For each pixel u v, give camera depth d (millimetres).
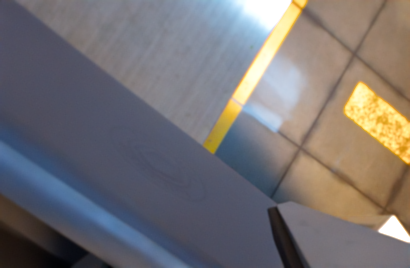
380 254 71
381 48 1377
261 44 441
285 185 1302
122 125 156
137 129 162
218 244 138
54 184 70
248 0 434
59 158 85
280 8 445
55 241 222
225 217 157
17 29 160
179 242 91
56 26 382
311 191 1330
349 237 80
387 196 1415
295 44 1286
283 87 1282
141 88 407
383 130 1396
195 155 183
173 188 146
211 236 139
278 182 1295
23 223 219
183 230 129
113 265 83
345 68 1342
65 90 147
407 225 1445
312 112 1316
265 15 440
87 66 179
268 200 205
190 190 154
